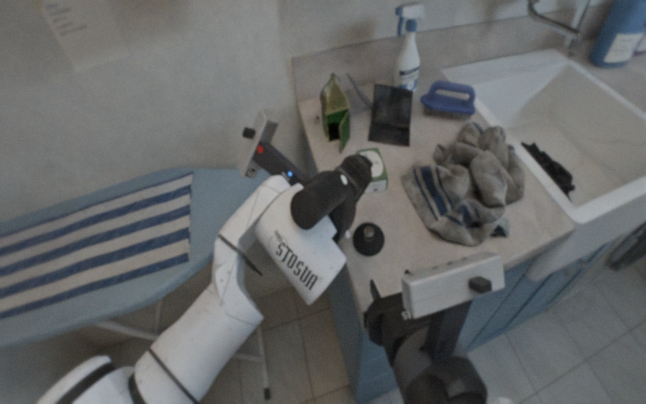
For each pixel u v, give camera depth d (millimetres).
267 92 843
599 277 1345
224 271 287
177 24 655
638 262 1444
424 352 291
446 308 229
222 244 294
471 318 836
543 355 1229
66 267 603
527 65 964
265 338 1380
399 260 554
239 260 326
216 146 896
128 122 755
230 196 704
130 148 801
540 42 1013
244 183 727
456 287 225
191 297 1332
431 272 234
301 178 416
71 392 208
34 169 735
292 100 885
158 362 250
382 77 916
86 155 766
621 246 1007
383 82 922
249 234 323
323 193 300
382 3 779
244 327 287
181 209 685
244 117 868
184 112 795
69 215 697
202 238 636
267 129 401
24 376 930
